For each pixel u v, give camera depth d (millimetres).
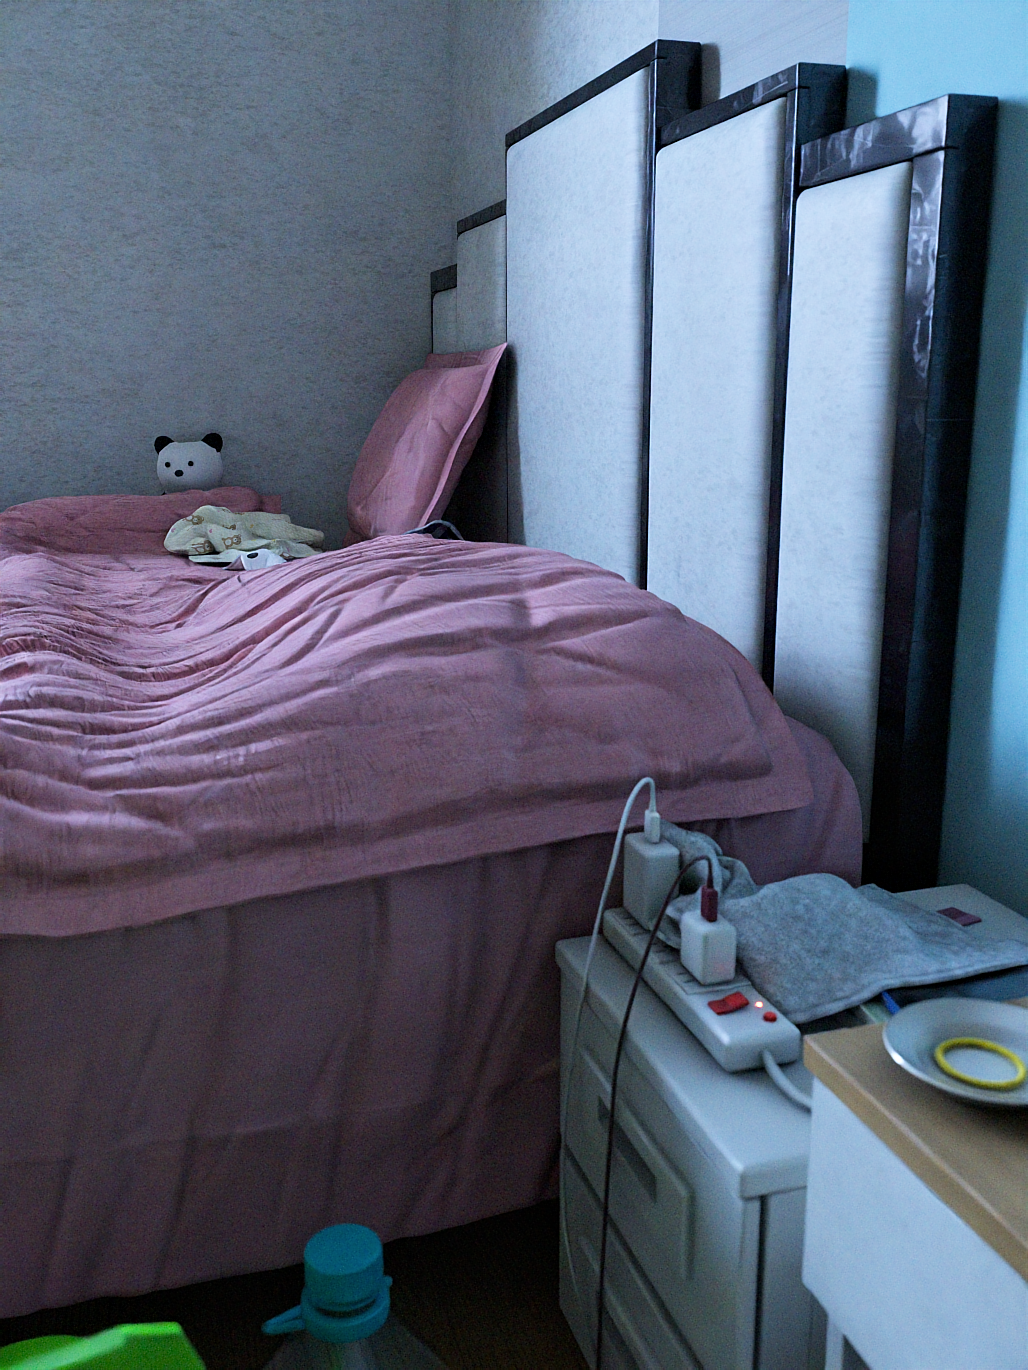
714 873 967
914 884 1231
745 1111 803
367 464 2447
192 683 1242
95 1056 974
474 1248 1285
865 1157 623
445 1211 1101
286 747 1017
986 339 1117
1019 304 1073
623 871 1085
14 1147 971
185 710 1095
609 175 1695
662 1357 897
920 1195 580
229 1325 1182
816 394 1254
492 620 1172
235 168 2603
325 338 2732
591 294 1784
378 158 2682
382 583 1284
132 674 1310
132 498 2395
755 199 1340
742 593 1435
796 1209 764
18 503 2622
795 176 1290
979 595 1152
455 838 1014
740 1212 757
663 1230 859
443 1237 1302
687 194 1487
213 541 2284
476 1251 1281
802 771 1121
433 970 1035
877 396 1169
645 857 983
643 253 1644
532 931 1068
